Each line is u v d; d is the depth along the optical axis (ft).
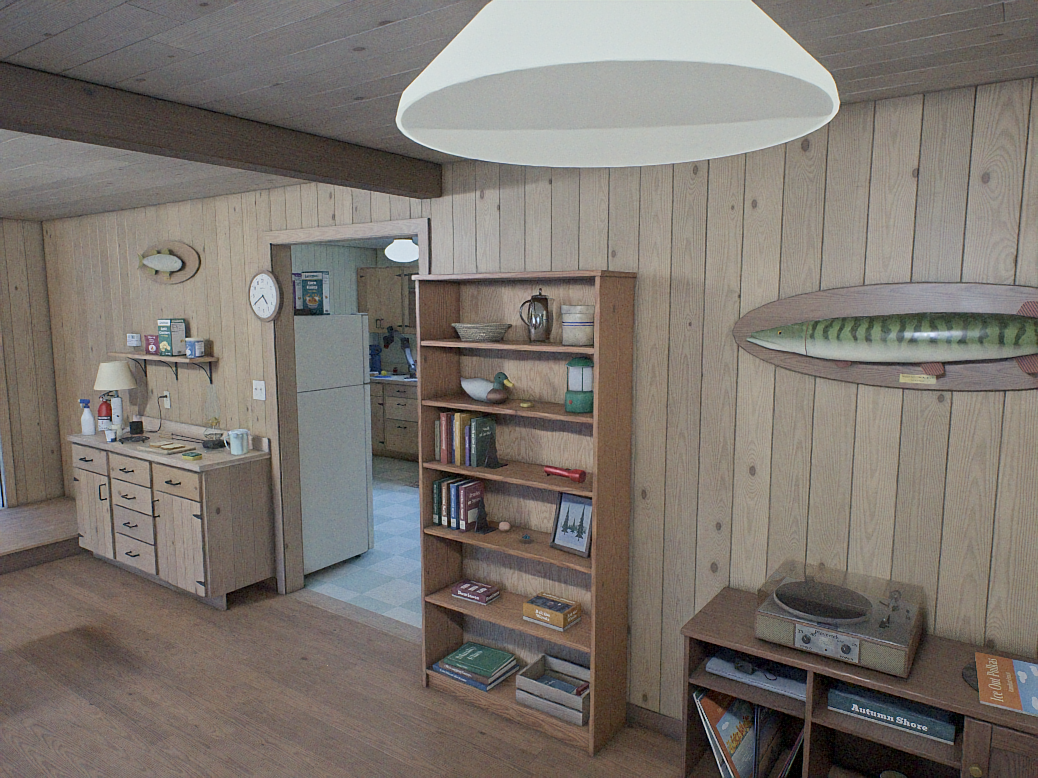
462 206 10.751
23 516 17.874
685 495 9.161
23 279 18.547
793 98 1.853
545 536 10.167
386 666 11.491
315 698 10.571
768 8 5.111
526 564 10.623
